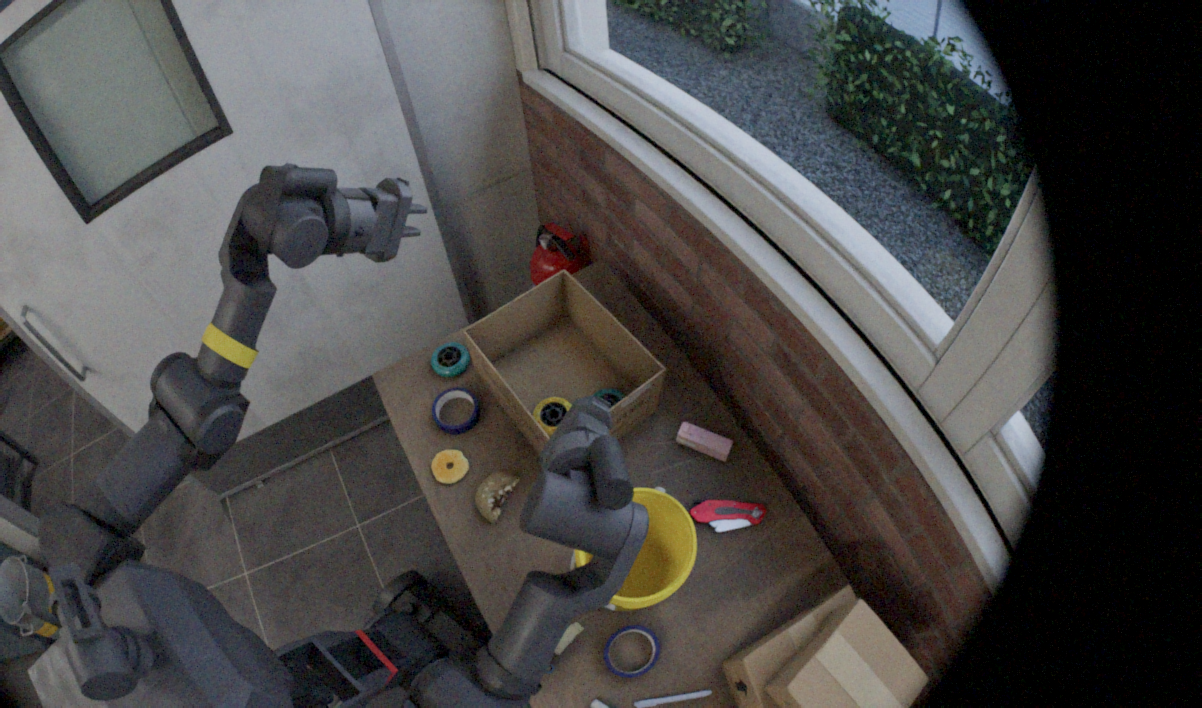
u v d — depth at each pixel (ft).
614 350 3.456
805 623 1.937
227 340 2.019
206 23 2.811
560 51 3.682
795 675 1.582
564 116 4.006
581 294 3.471
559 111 4.039
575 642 2.580
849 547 2.545
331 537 5.929
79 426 7.744
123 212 3.425
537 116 4.457
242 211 1.986
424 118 4.322
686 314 3.680
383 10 3.309
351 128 3.898
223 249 2.032
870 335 2.051
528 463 3.307
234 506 6.367
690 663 2.344
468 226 5.381
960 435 1.554
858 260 2.019
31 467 7.395
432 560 5.571
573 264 4.693
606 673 2.429
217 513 6.339
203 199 3.717
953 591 1.566
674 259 3.491
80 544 1.623
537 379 3.641
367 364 5.849
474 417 3.483
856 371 1.992
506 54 4.178
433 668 1.667
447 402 3.684
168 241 3.796
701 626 2.460
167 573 1.684
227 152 3.557
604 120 3.387
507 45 4.117
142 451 1.923
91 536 1.652
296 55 3.288
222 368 2.051
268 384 5.392
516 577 2.884
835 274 2.158
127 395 4.589
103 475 1.847
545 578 1.711
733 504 2.813
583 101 3.575
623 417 3.060
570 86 3.734
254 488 6.486
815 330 2.202
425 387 3.789
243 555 5.926
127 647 1.246
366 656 3.018
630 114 3.283
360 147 4.050
